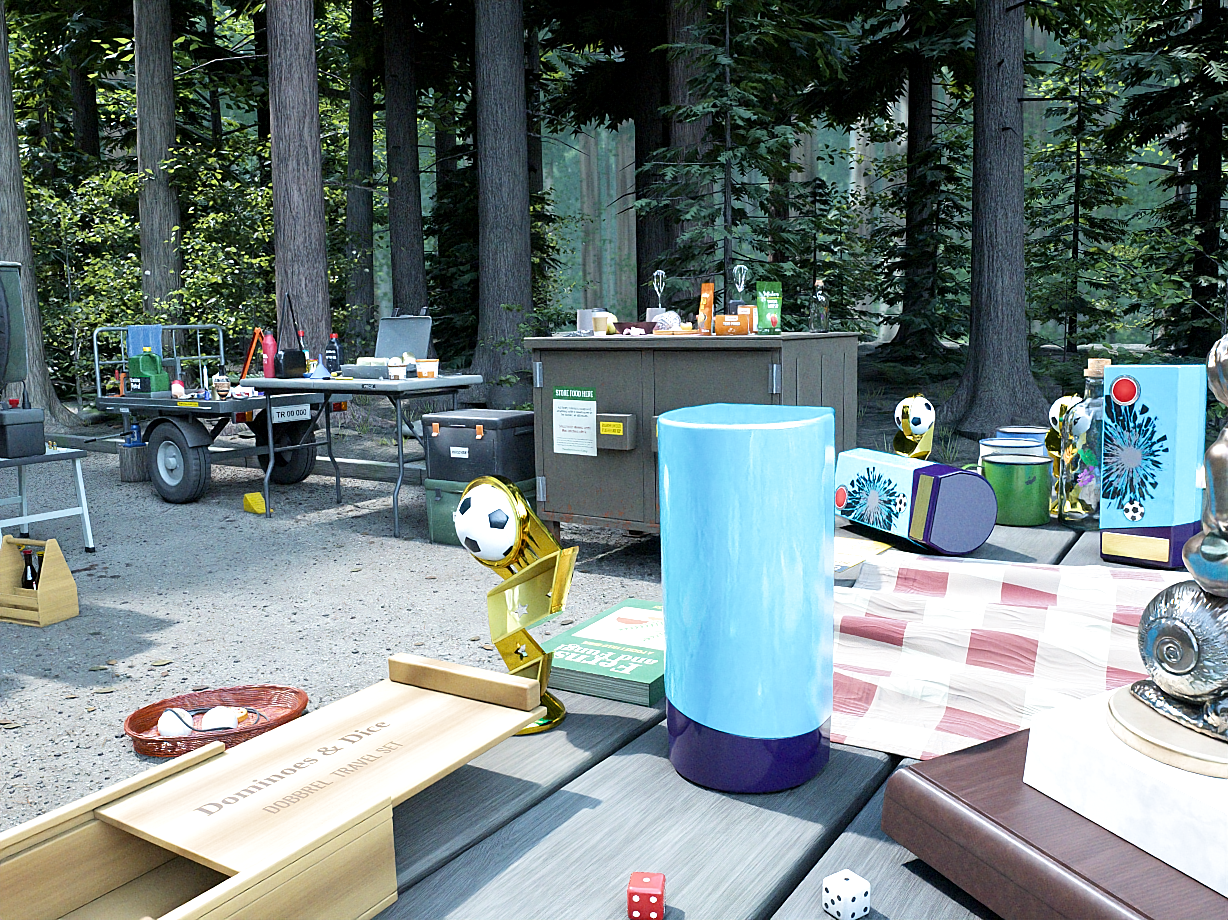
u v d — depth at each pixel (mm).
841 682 670
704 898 443
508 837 501
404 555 4405
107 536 4905
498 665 2958
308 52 8983
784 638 524
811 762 548
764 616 519
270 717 2561
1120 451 1005
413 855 484
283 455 6553
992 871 408
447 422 4504
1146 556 994
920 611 836
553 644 753
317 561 4318
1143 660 421
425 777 467
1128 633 775
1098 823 409
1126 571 983
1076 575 976
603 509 3953
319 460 6824
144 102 11131
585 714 660
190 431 5664
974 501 1056
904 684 659
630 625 796
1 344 3450
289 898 388
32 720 2562
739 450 505
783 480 509
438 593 3771
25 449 4287
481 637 3231
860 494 1172
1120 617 783
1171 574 967
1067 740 421
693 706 542
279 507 5640
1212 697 397
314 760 485
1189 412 965
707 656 531
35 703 2682
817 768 555
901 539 1114
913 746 594
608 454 3905
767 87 7212
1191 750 387
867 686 664
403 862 478
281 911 385
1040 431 1572
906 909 430
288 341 9259
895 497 1105
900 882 451
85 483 6674
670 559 543
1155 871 377
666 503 540
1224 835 359
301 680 2855
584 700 684
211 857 395
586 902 442
